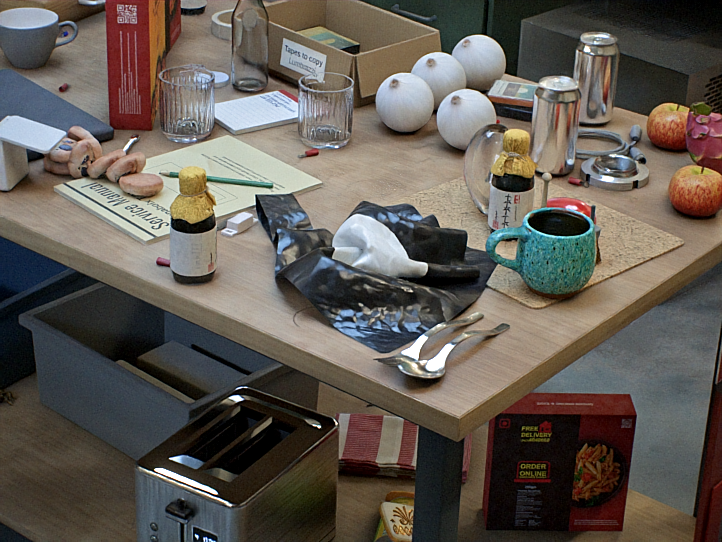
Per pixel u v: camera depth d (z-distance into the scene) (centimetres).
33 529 262.3
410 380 189.8
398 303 200.7
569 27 378.8
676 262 218.2
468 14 450.3
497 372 192.0
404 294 201.0
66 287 303.3
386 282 200.8
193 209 203.5
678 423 335.5
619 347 361.7
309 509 252.6
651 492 313.9
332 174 239.0
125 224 221.1
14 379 299.9
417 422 187.3
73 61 275.1
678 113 248.3
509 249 219.1
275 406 257.2
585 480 262.5
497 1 447.2
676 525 269.1
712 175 229.2
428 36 266.5
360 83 258.3
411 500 259.7
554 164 239.2
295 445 247.8
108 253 214.9
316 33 280.6
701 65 359.9
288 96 262.5
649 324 371.2
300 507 249.9
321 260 201.1
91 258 214.3
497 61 265.0
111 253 214.9
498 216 219.6
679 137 248.0
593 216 213.4
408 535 250.6
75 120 248.0
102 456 280.7
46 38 268.4
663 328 369.8
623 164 243.1
